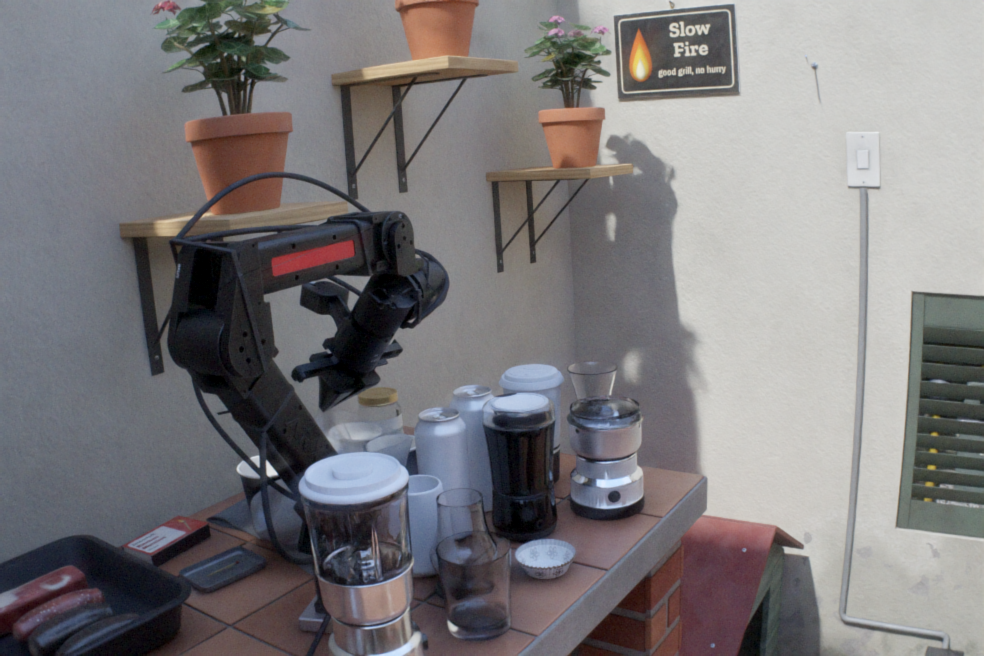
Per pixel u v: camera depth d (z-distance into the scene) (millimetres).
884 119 1642
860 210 1698
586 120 1715
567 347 2149
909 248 1672
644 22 1883
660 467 2120
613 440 1113
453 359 1756
